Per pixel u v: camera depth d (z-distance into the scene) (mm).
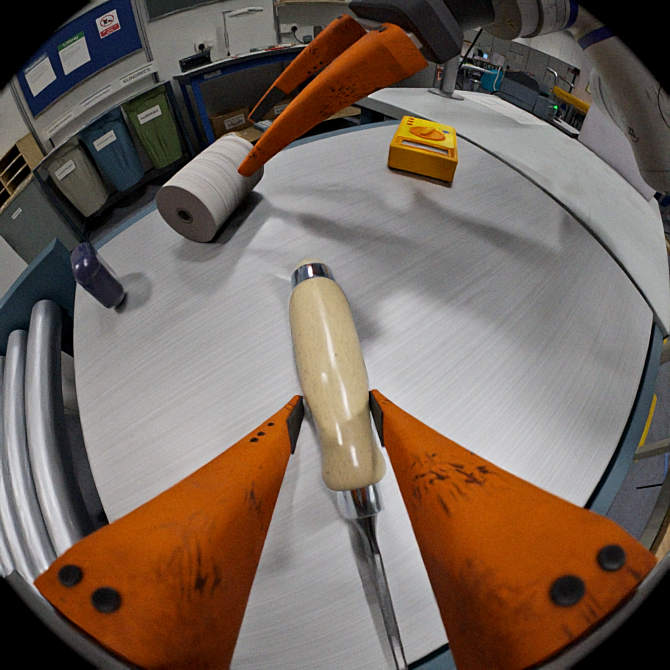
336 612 84
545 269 178
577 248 193
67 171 857
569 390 131
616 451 116
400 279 172
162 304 170
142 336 159
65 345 256
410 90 455
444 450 53
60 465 125
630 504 495
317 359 114
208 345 154
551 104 433
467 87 2711
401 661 56
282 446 80
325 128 1853
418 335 153
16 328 179
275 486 65
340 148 265
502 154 284
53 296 208
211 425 132
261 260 184
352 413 107
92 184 1087
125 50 637
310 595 89
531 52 4528
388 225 197
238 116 1473
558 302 162
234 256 187
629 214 260
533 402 130
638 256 201
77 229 1168
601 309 159
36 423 125
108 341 158
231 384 143
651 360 141
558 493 102
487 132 329
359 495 94
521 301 163
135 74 844
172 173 1666
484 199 219
